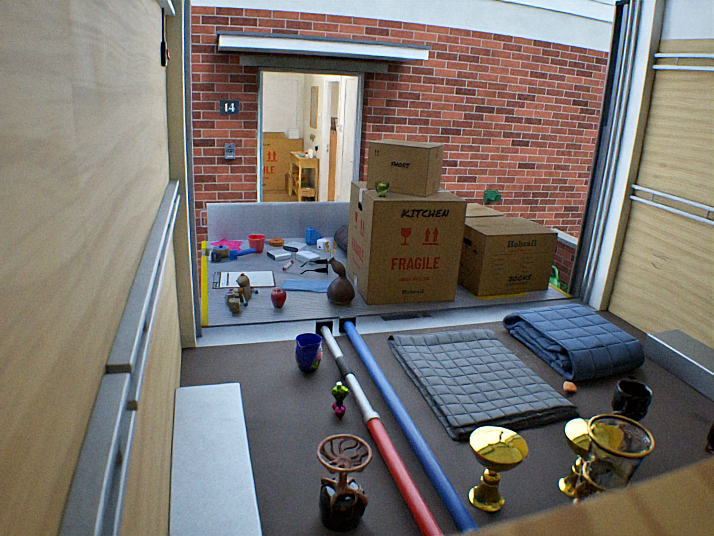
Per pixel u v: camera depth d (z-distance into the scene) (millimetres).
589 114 4947
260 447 1381
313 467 1318
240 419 1340
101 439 435
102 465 403
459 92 4483
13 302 294
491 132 4708
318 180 8030
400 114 4403
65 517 345
